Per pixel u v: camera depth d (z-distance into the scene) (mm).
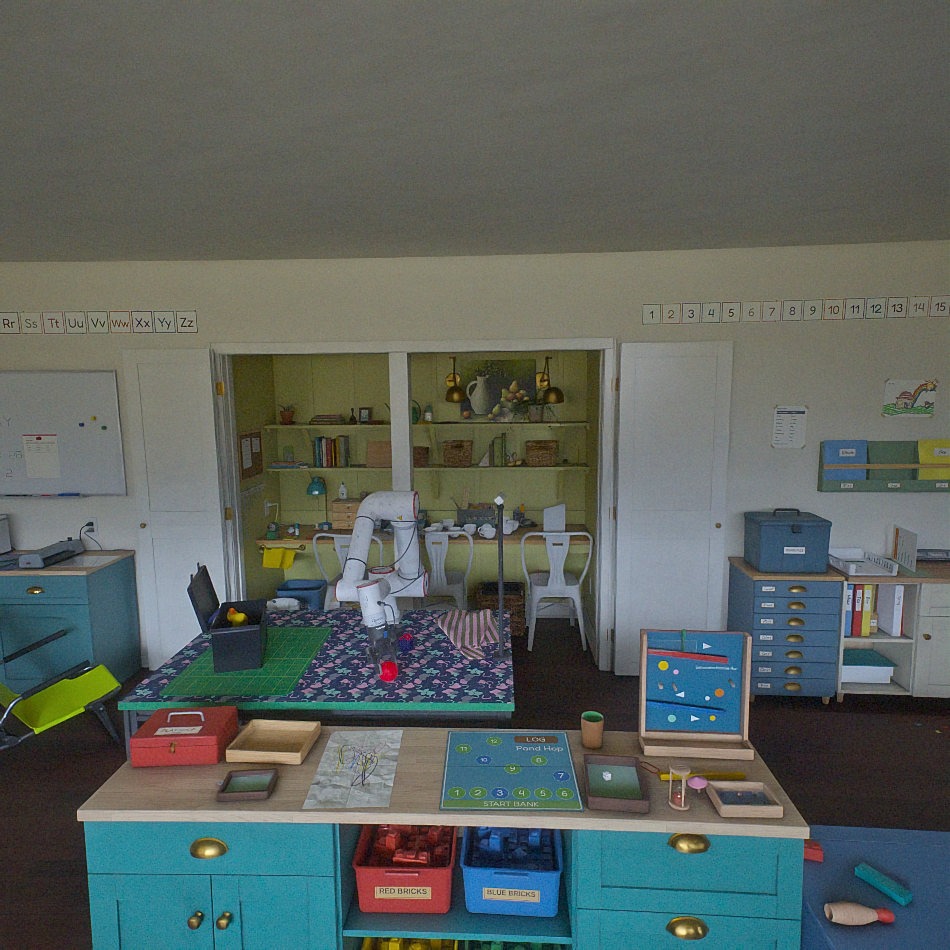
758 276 3754
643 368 3766
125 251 3656
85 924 2265
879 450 3847
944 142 2168
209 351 3889
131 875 1682
